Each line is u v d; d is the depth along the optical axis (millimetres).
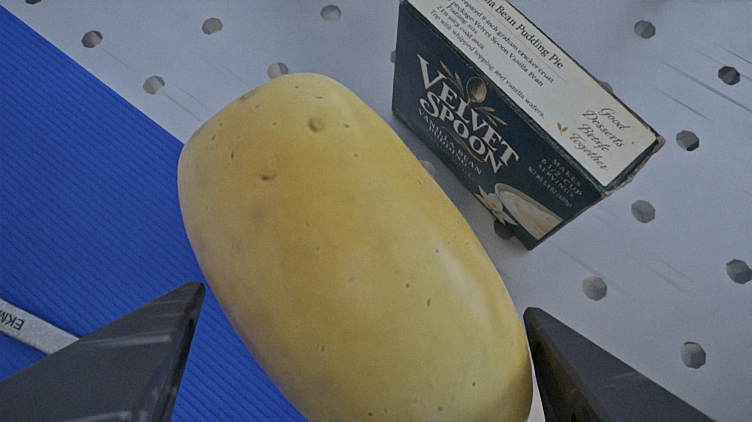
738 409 229
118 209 263
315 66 289
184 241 257
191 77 289
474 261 104
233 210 97
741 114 274
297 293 93
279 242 93
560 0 299
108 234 259
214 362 238
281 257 94
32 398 74
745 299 244
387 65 288
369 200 95
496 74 184
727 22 291
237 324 105
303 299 93
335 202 94
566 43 290
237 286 99
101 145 275
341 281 92
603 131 178
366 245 93
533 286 248
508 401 101
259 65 291
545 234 225
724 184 262
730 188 261
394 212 96
